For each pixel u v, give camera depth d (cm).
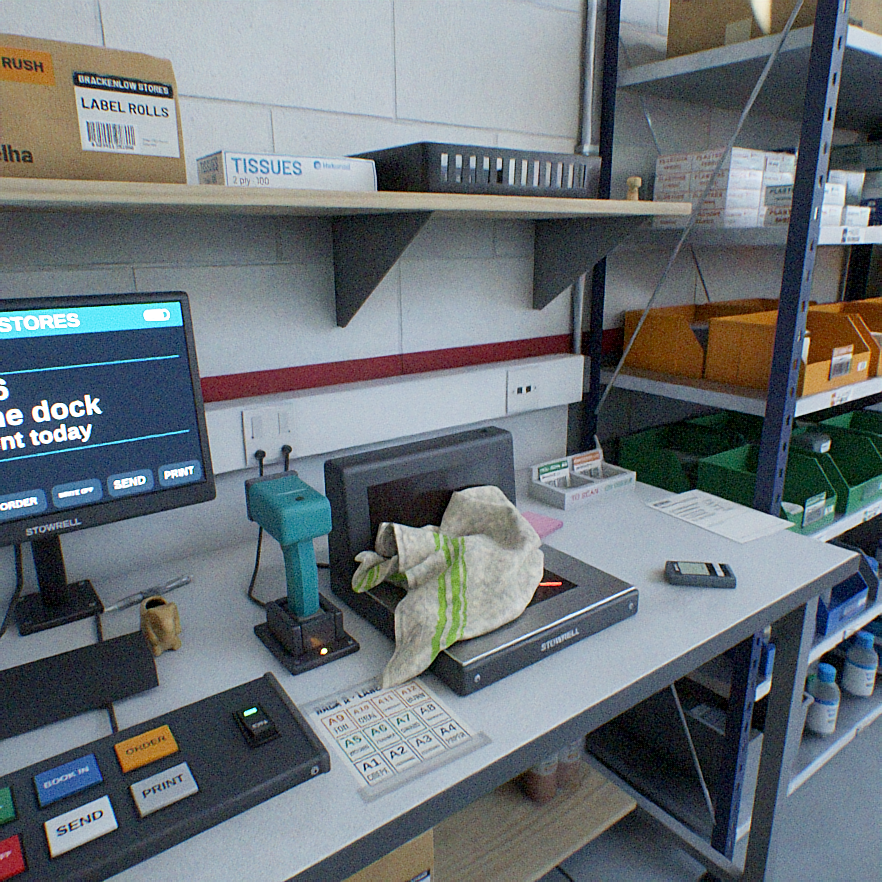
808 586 102.0
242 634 89.6
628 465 166.2
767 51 115.2
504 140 132.9
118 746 64.6
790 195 121.3
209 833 59.6
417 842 114.6
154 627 83.4
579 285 150.5
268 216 109.1
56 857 54.7
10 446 76.7
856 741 199.6
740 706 141.5
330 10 107.7
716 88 141.0
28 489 78.2
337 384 123.1
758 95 148.4
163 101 77.0
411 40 116.9
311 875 56.5
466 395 133.3
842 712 190.4
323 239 115.4
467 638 79.7
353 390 118.2
